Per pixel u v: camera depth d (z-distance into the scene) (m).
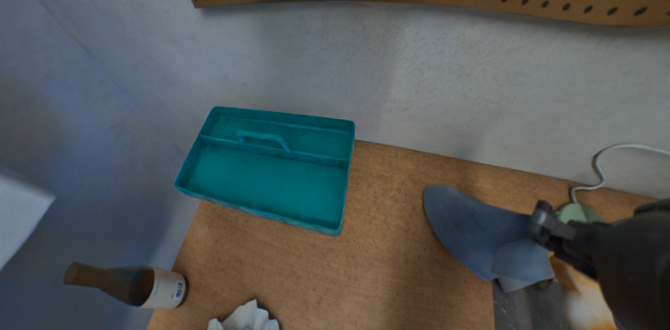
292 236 0.443
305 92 0.467
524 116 0.337
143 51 0.520
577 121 0.306
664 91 0.234
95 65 0.633
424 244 0.397
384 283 0.377
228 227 0.473
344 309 0.368
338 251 0.416
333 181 0.398
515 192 0.412
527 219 0.230
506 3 0.217
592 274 0.127
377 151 0.509
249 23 0.372
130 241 0.825
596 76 0.249
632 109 0.261
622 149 0.310
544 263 0.218
